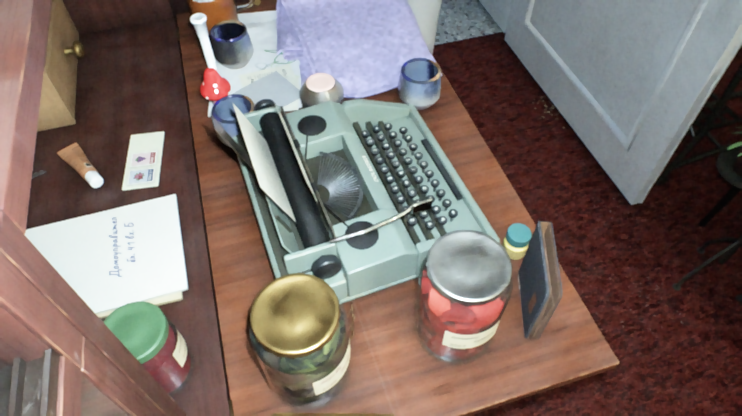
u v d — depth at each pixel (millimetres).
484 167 822
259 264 718
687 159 1728
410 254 642
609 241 1649
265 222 681
